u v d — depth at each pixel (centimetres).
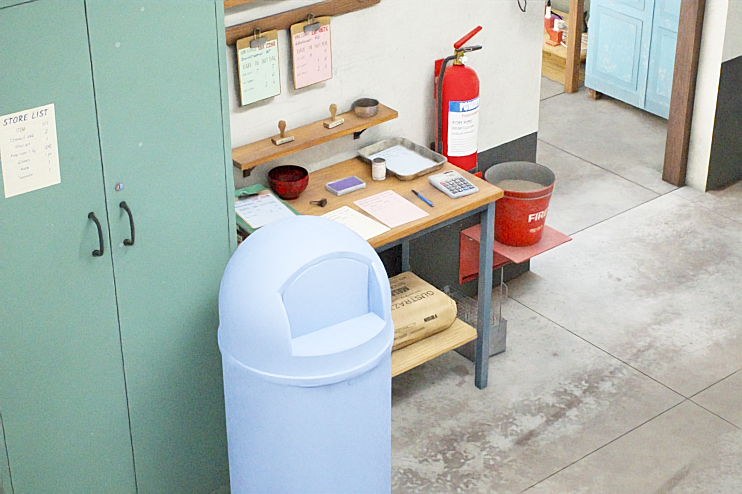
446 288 512.0
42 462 383.1
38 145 344.8
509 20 496.1
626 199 610.3
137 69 354.7
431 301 471.6
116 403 391.9
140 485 409.4
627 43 670.2
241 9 420.9
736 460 451.4
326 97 455.4
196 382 408.1
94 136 354.2
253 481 383.5
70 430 385.1
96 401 387.1
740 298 538.1
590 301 536.8
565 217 596.2
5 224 347.4
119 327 382.8
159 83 360.6
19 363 365.9
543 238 516.6
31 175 346.8
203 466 422.8
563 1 762.5
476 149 485.8
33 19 331.2
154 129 365.0
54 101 343.1
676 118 608.3
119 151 360.7
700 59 594.3
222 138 380.3
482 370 482.7
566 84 711.9
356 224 430.2
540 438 462.1
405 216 434.5
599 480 443.0
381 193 448.2
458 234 522.1
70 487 392.8
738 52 591.7
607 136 667.0
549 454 454.7
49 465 385.1
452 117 475.5
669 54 652.0
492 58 497.9
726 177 621.8
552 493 437.6
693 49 589.6
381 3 455.2
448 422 470.1
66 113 346.5
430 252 516.0
